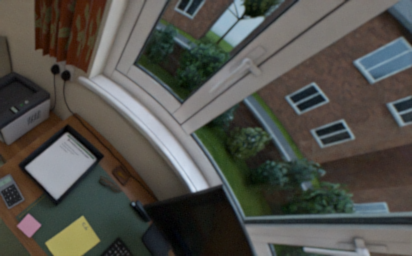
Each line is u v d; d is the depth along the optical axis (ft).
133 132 1.684
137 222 1.843
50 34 1.186
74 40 1.050
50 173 2.063
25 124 2.536
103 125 2.119
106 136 2.244
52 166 2.091
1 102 2.361
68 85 2.054
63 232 1.882
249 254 0.403
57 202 1.981
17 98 2.362
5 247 4.162
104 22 0.817
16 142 2.794
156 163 1.635
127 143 1.926
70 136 2.190
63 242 1.848
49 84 2.400
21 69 2.634
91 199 1.971
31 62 2.220
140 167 1.987
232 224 0.522
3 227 4.315
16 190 2.010
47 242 1.851
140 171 2.040
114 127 1.942
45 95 2.195
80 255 1.790
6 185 2.035
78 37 1.003
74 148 2.141
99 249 1.793
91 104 1.992
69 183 2.019
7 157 2.723
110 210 1.917
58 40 1.115
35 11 0.961
